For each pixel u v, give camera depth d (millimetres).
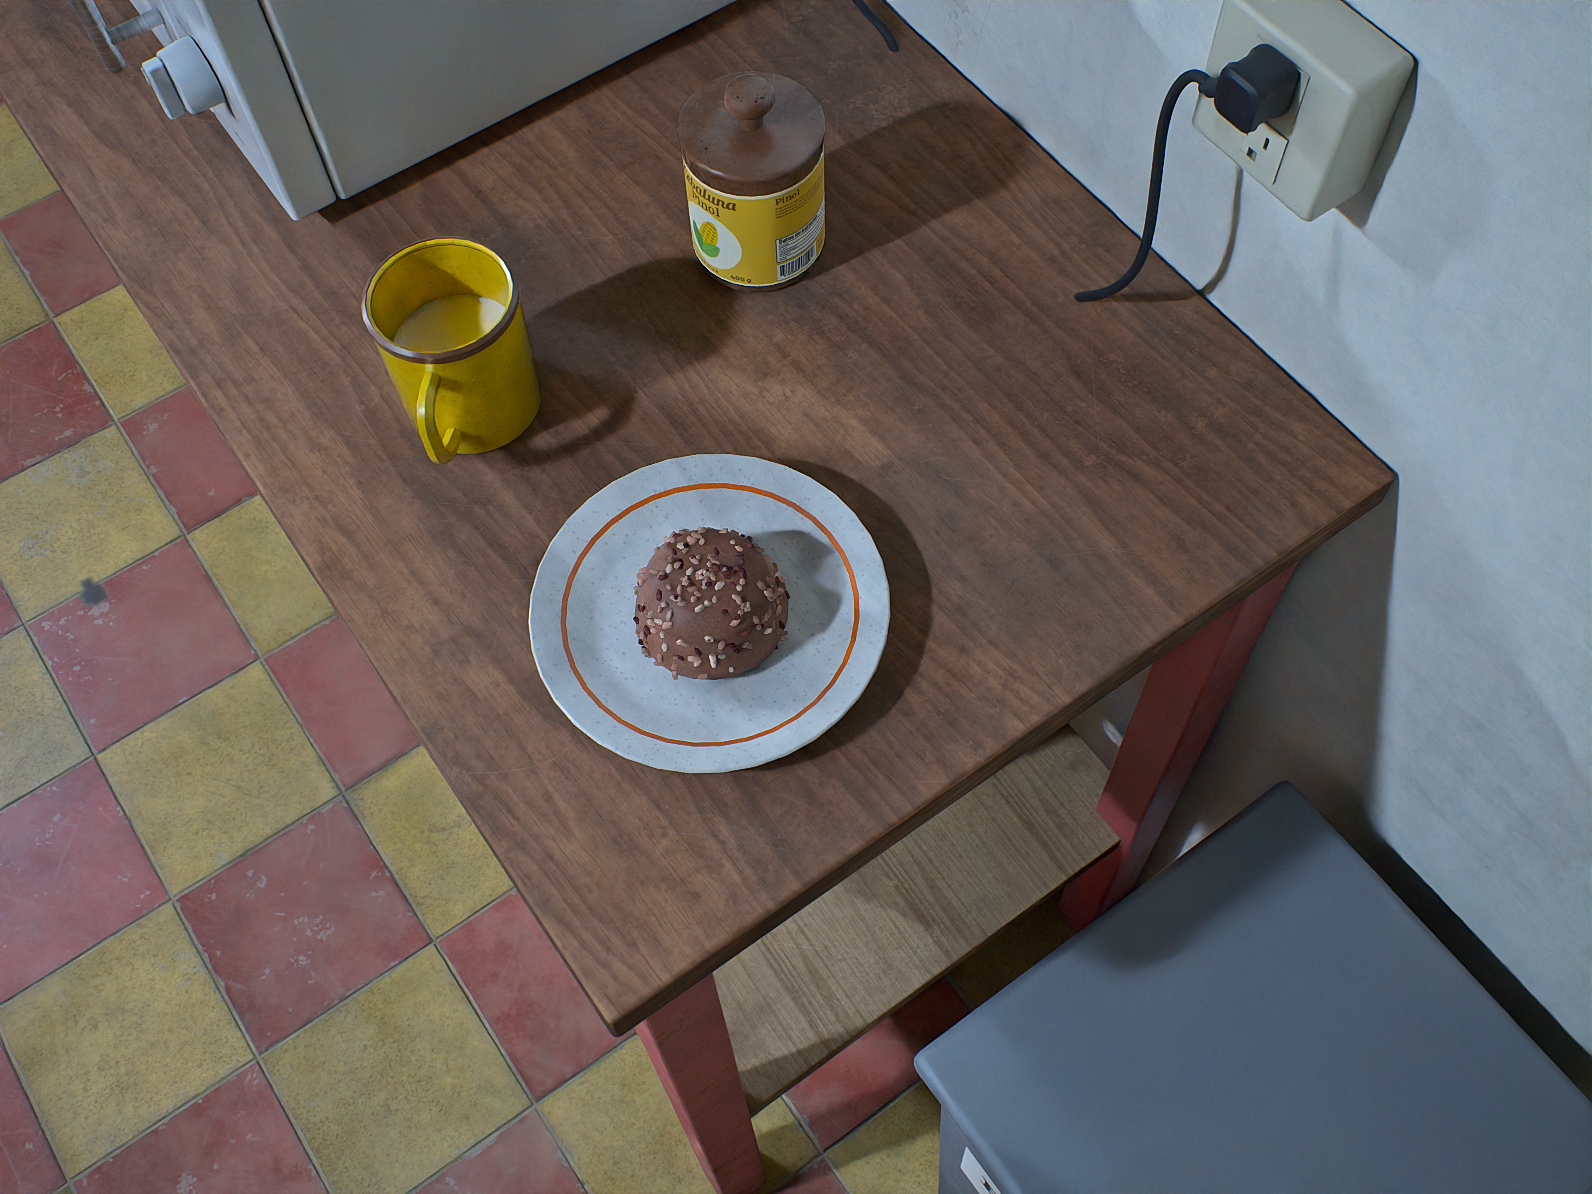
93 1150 1521
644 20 1013
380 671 833
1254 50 724
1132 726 1204
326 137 929
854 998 1292
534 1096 1536
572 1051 1556
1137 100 898
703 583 794
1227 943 1044
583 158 1005
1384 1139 982
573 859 780
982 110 1017
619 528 859
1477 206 728
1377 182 773
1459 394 805
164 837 1673
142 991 1595
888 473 885
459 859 1654
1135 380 912
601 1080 1542
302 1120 1530
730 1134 1214
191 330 945
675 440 899
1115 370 915
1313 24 719
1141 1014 1023
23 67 1056
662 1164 1503
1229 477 878
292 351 936
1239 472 880
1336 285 839
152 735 1731
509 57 968
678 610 791
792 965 1306
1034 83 975
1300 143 745
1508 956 1056
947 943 1312
